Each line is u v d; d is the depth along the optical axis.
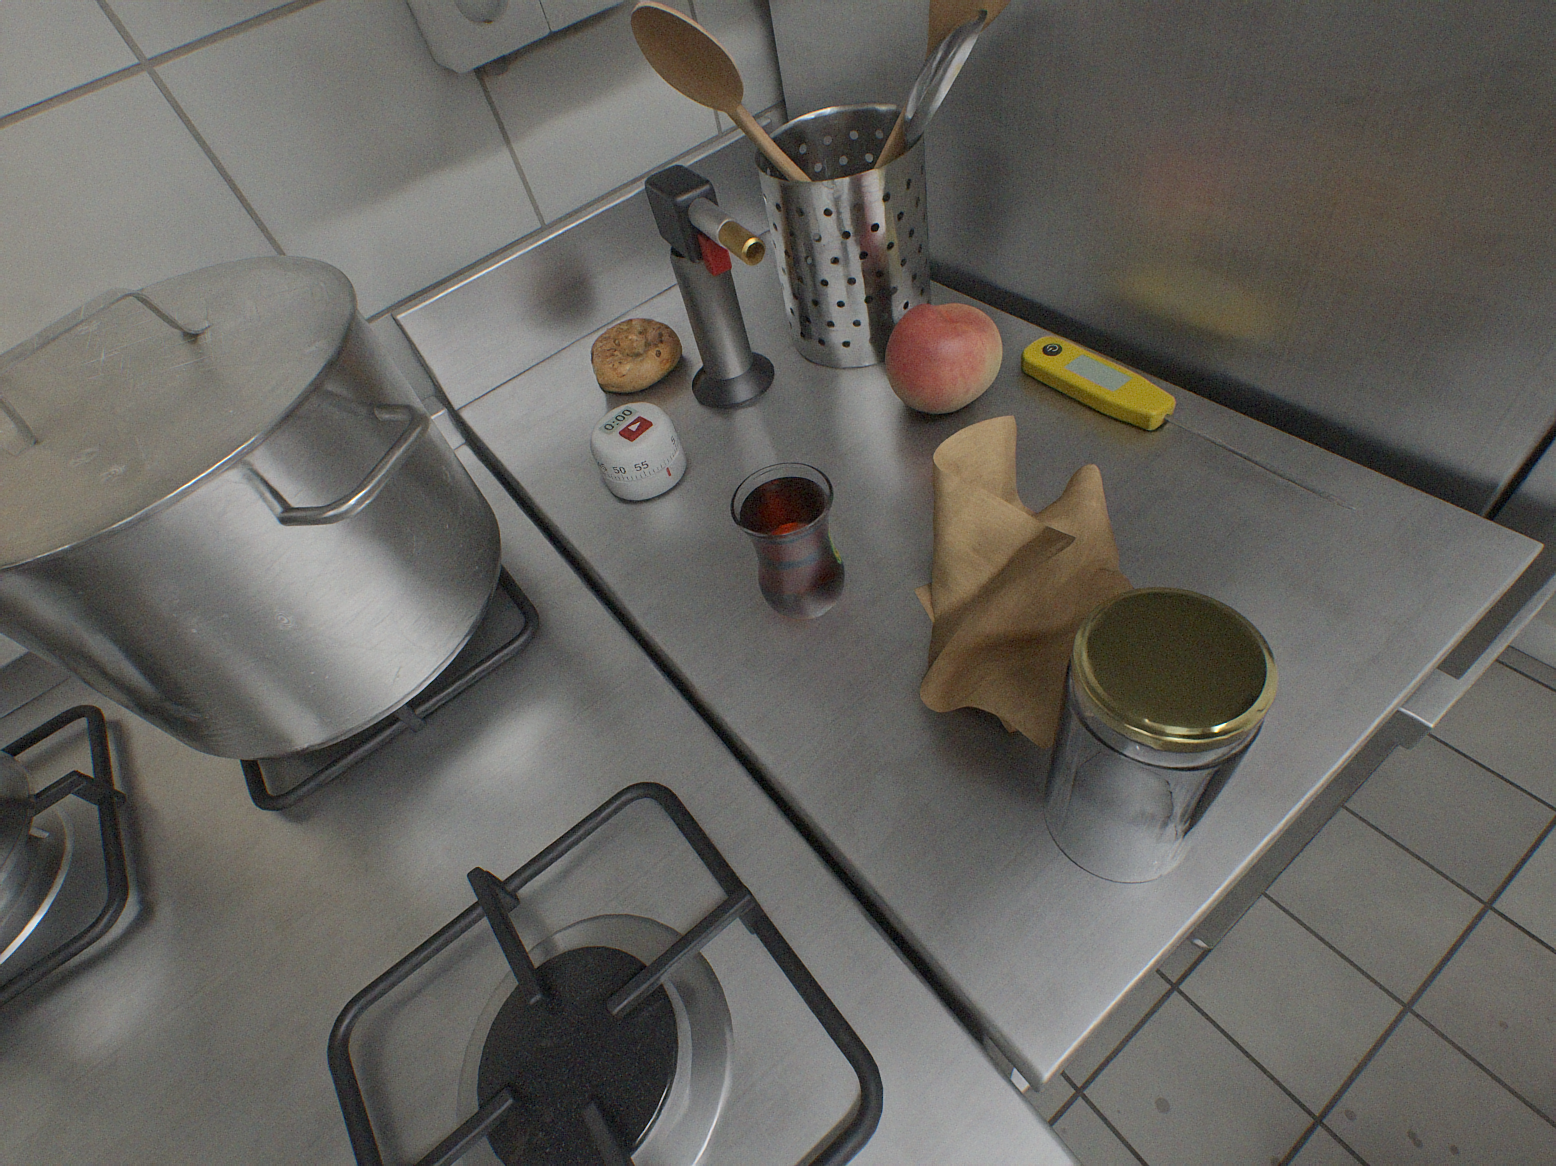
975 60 0.558
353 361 0.413
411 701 0.548
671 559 0.554
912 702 0.446
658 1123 0.351
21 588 0.347
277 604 0.401
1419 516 0.456
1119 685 0.273
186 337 0.430
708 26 0.692
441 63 0.574
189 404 0.382
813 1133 0.347
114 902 0.475
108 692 0.425
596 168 0.700
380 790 0.507
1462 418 0.442
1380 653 0.410
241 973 0.447
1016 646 0.428
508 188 0.665
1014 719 0.371
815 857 0.424
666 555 0.557
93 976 0.464
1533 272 0.379
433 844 0.474
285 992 0.435
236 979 0.445
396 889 0.461
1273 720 0.399
